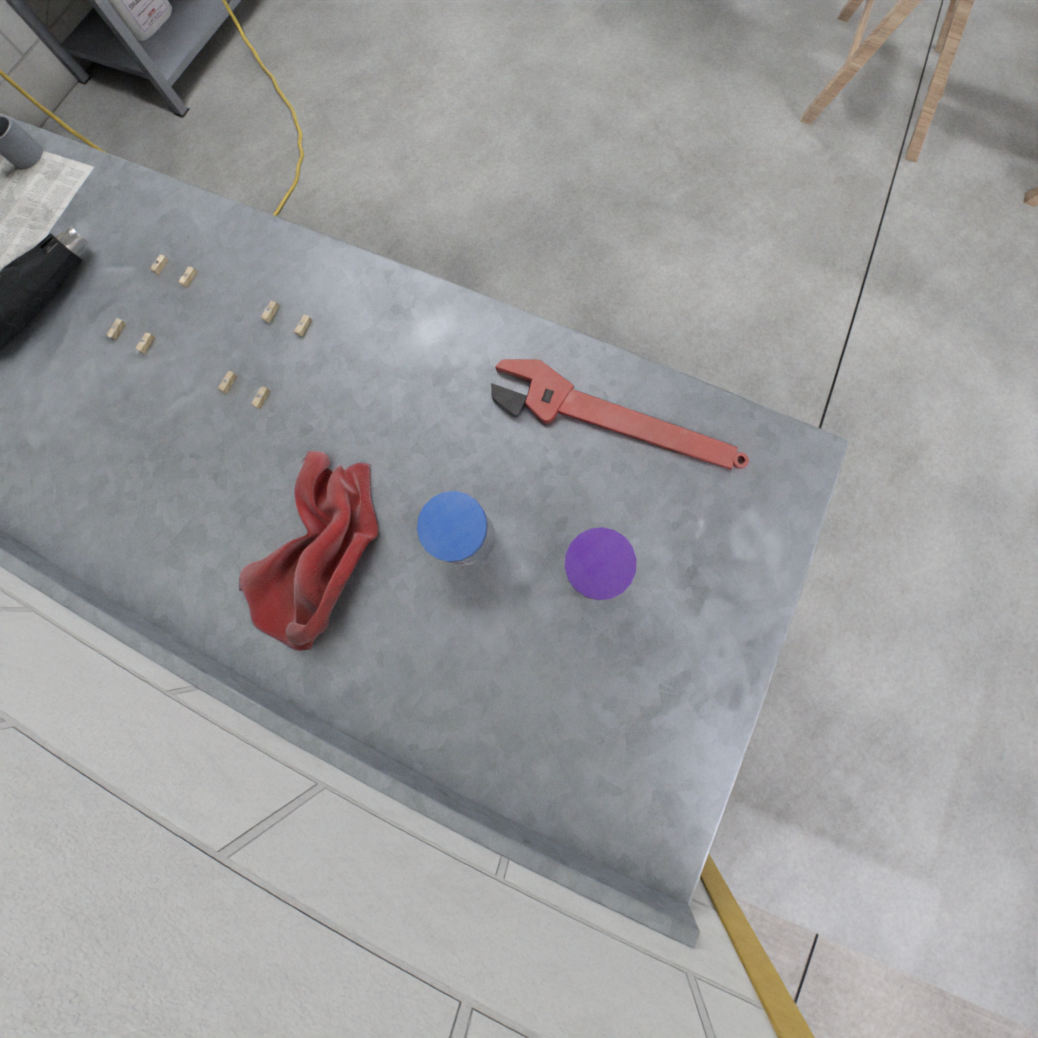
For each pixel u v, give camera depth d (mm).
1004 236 1916
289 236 946
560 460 825
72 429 863
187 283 922
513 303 1896
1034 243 1905
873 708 1520
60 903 312
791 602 760
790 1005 554
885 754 1486
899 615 1586
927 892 1387
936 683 1530
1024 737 1480
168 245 951
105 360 894
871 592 1607
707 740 716
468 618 769
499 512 807
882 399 1765
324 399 862
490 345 877
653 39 2206
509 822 686
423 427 845
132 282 933
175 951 319
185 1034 274
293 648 752
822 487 801
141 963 301
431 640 762
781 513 793
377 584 785
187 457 844
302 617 759
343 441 843
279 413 859
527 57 2198
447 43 2234
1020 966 1329
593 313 1877
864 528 1658
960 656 1547
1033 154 2010
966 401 1754
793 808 1459
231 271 931
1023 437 1715
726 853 1435
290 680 752
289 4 2337
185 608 782
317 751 672
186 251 946
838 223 1946
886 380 1782
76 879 334
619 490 810
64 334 911
